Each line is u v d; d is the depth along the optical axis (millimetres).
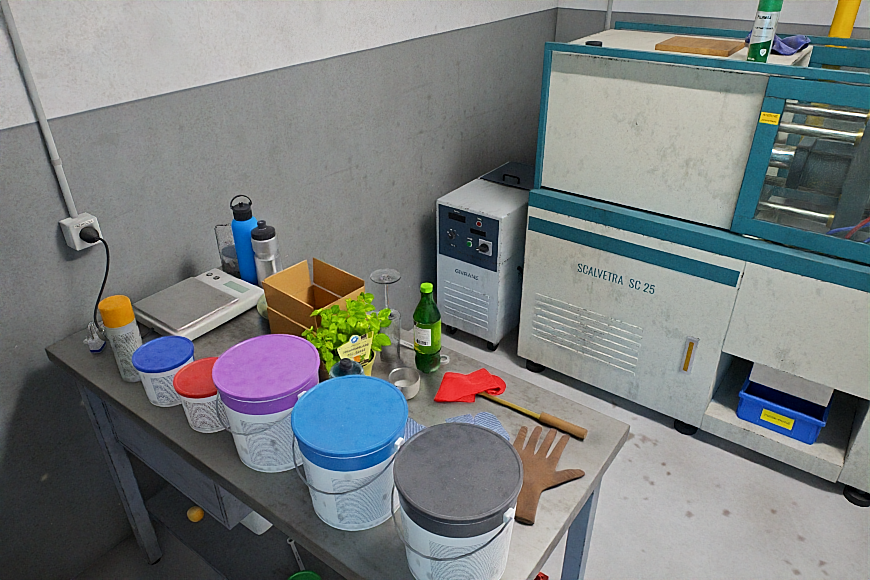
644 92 2081
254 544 1803
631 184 2242
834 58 2206
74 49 1508
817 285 1930
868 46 2132
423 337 1397
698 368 2298
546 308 2609
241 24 1851
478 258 2718
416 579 1005
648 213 2263
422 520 895
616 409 2608
